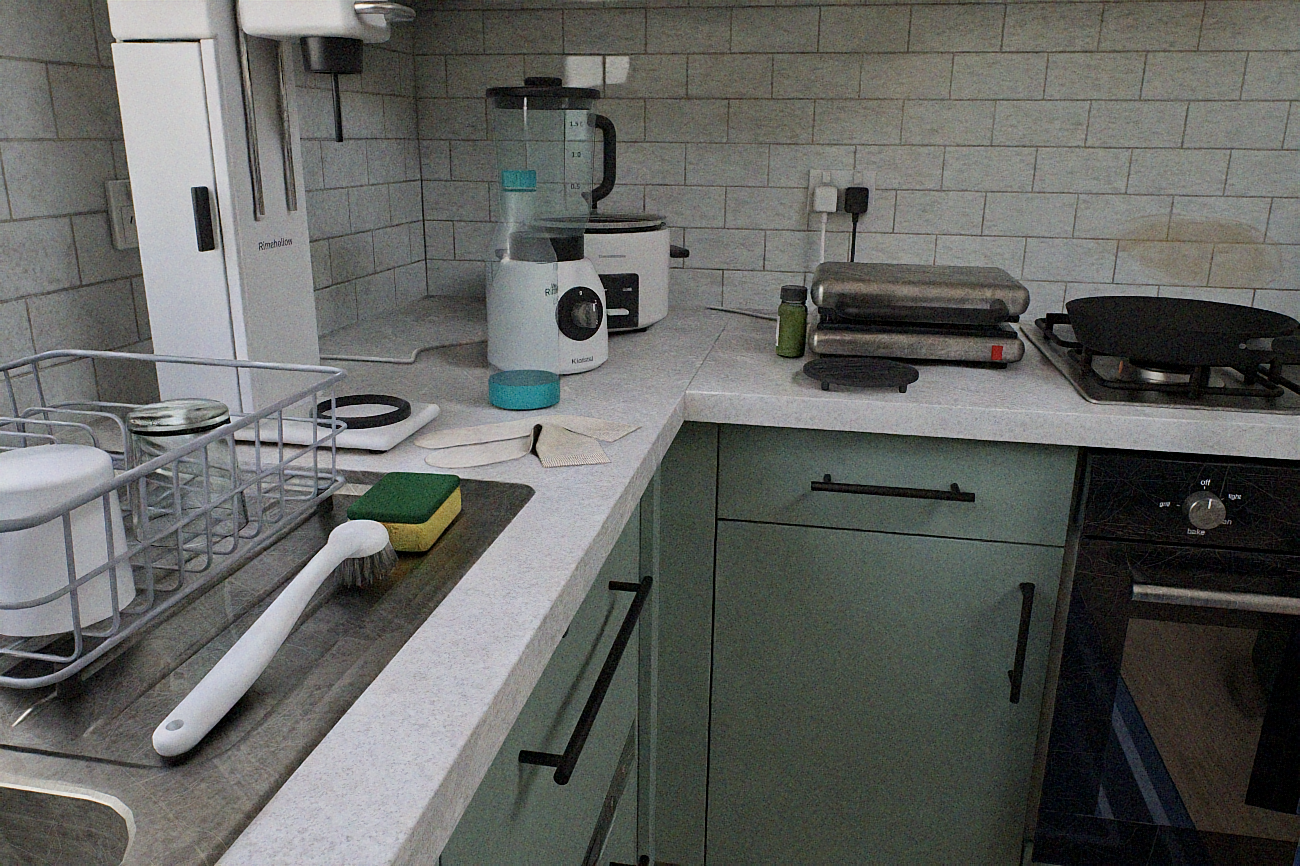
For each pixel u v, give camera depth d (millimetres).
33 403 975
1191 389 1182
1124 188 1618
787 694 1360
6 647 563
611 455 974
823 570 1297
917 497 1200
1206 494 1122
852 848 1410
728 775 1415
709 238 1772
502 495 856
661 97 1718
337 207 1543
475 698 551
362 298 1645
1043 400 1198
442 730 522
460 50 1762
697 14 1668
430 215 1861
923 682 1315
